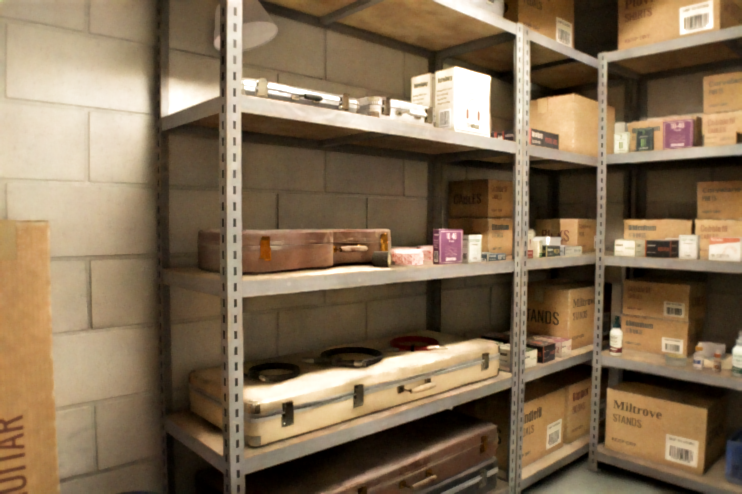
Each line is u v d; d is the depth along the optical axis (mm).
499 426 2276
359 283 1580
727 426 2439
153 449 1647
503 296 2802
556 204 3049
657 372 2252
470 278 2619
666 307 2406
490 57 2450
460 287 2574
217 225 1761
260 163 1856
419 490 1820
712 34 2054
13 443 955
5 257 939
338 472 1702
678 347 2375
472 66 2561
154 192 1624
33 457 978
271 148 1882
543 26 2273
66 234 1469
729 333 2426
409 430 2057
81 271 1499
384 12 1929
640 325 2495
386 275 1649
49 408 996
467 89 1903
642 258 2289
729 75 2188
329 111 1487
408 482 1781
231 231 1308
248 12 1586
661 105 2619
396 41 2236
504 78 2730
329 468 1730
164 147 1633
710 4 2100
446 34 2154
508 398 2338
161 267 1609
